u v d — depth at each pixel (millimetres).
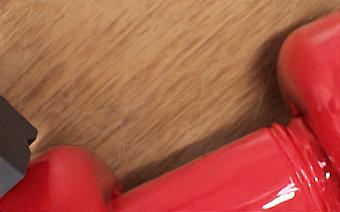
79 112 136
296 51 114
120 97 136
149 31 131
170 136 143
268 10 134
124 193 125
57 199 108
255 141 119
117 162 144
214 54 136
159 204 117
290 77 115
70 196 108
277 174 114
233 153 119
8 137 109
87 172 115
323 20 117
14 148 108
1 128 109
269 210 114
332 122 104
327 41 110
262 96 143
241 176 115
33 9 124
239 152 119
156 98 138
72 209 107
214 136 146
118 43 131
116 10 127
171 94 138
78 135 139
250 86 141
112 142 141
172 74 136
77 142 139
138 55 133
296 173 114
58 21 126
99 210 109
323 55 108
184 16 131
